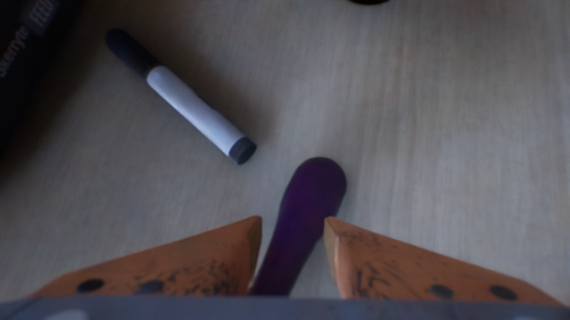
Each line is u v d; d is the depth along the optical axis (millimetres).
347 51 195
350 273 76
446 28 198
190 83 190
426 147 173
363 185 167
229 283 66
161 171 172
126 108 186
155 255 71
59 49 201
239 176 170
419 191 165
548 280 150
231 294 67
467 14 202
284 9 207
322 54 194
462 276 60
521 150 171
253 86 188
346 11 205
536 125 176
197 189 169
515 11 201
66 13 193
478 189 165
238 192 168
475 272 63
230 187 169
